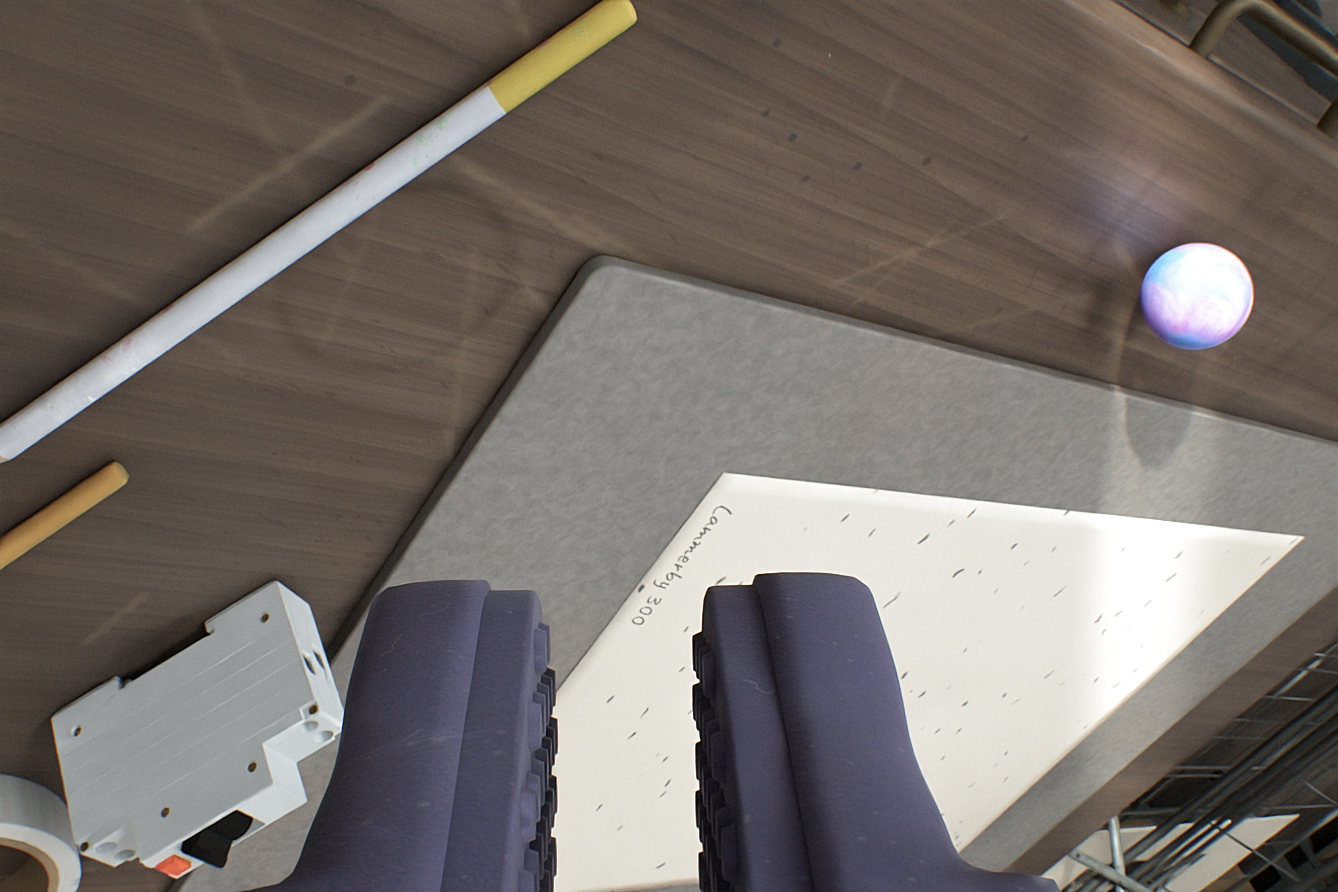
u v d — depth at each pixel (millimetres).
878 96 405
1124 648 746
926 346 489
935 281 475
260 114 334
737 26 368
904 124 417
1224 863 1522
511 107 349
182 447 400
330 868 73
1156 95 450
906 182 435
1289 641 853
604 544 501
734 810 78
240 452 410
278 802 427
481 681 88
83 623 437
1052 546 631
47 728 466
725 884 83
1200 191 496
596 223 399
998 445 554
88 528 409
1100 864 1055
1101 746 842
